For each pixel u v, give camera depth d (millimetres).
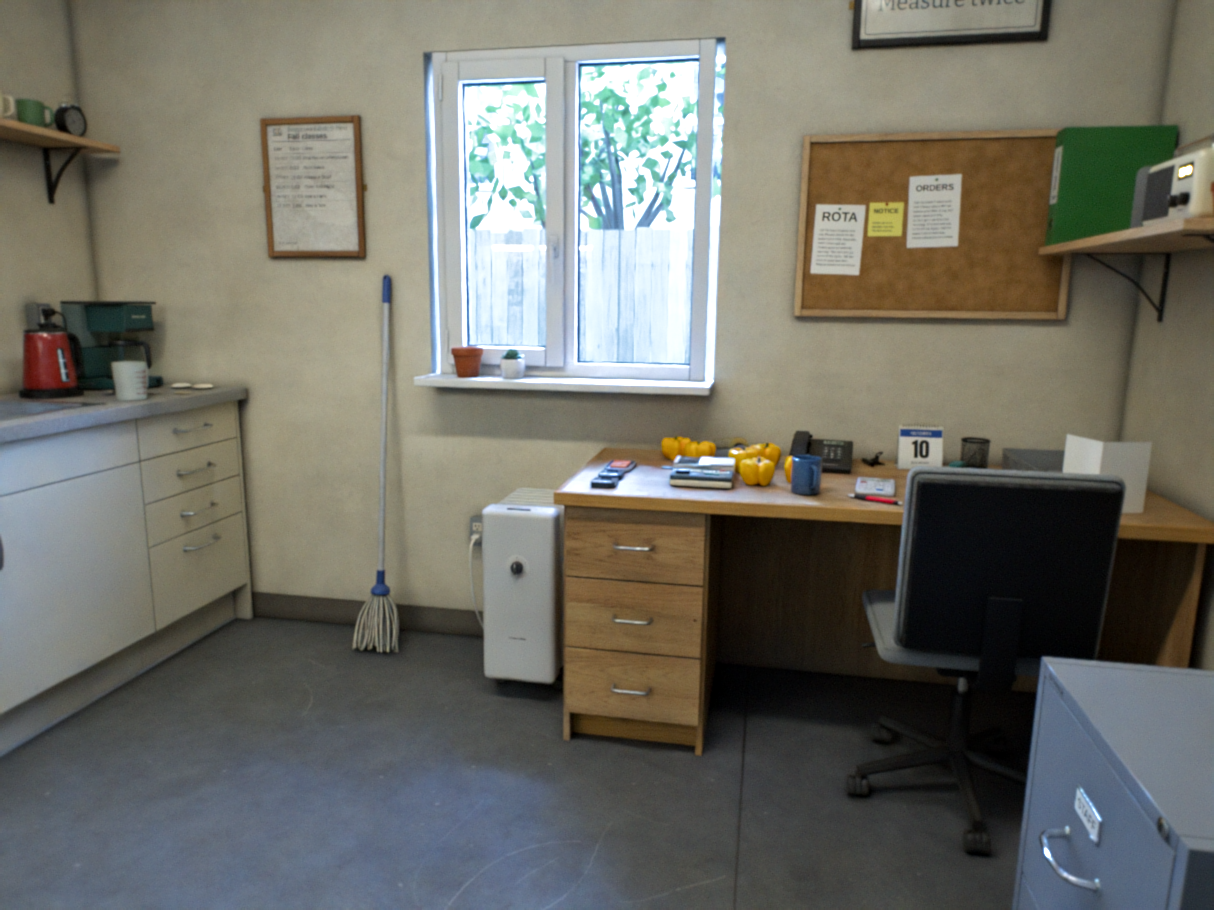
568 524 2250
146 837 1942
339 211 2920
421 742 2371
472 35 2732
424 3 2744
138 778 2180
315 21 2826
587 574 2266
